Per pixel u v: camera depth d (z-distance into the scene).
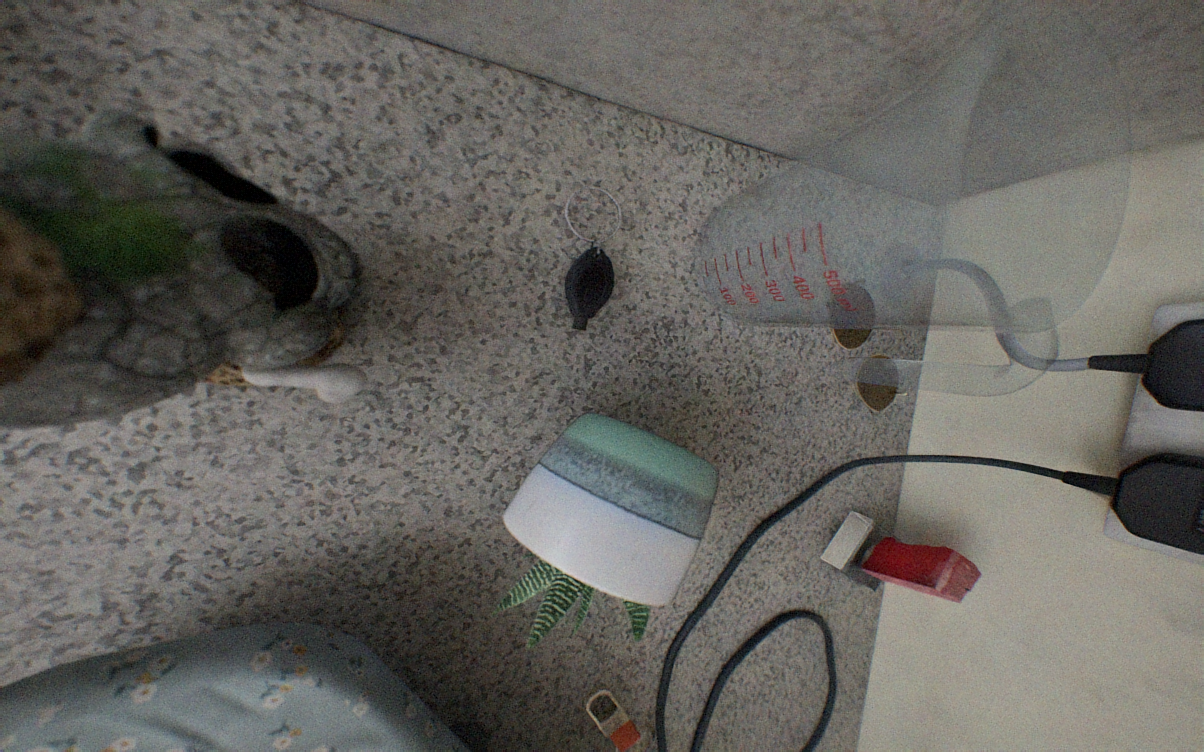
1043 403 0.253
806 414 0.270
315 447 0.161
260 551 0.158
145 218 0.081
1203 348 0.170
